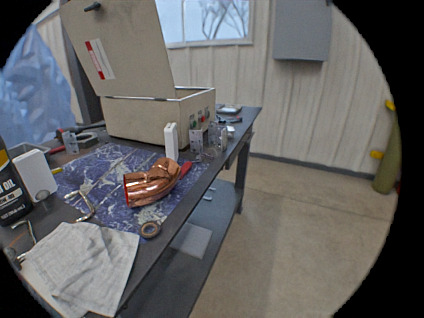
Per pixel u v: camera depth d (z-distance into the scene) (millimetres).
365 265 982
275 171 2075
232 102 2217
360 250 1098
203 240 992
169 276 825
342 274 974
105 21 413
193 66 2257
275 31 1532
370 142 1704
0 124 1228
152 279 811
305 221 1397
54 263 244
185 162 514
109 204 384
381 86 1425
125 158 573
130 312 679
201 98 637
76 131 731
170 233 316
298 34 1459
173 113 534
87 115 3096
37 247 272
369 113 1605
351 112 1691
